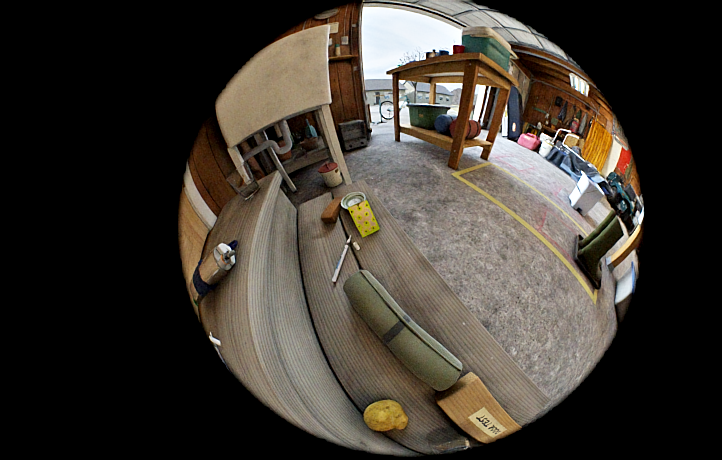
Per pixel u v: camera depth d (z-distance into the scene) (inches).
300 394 2.31
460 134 32.04
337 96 40.77
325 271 11.85
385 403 4.45
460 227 24.89
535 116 113.03
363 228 14.48
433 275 12.02
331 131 16.34
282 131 15.99
